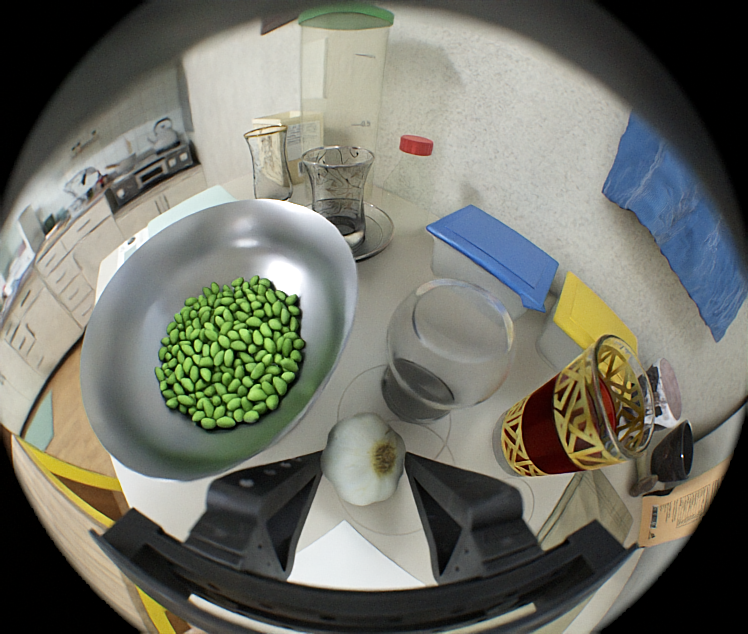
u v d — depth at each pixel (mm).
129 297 118
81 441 526
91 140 468
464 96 173
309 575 79
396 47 167
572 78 80
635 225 118
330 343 136
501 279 160
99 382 74
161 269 143
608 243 153
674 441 70
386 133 274
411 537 100
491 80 140
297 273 173
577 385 73
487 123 180
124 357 106
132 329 119
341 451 97
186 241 152
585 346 128
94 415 55
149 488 88
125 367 103
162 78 620
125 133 711
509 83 131
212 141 775
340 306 136
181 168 1047
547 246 214
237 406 124
